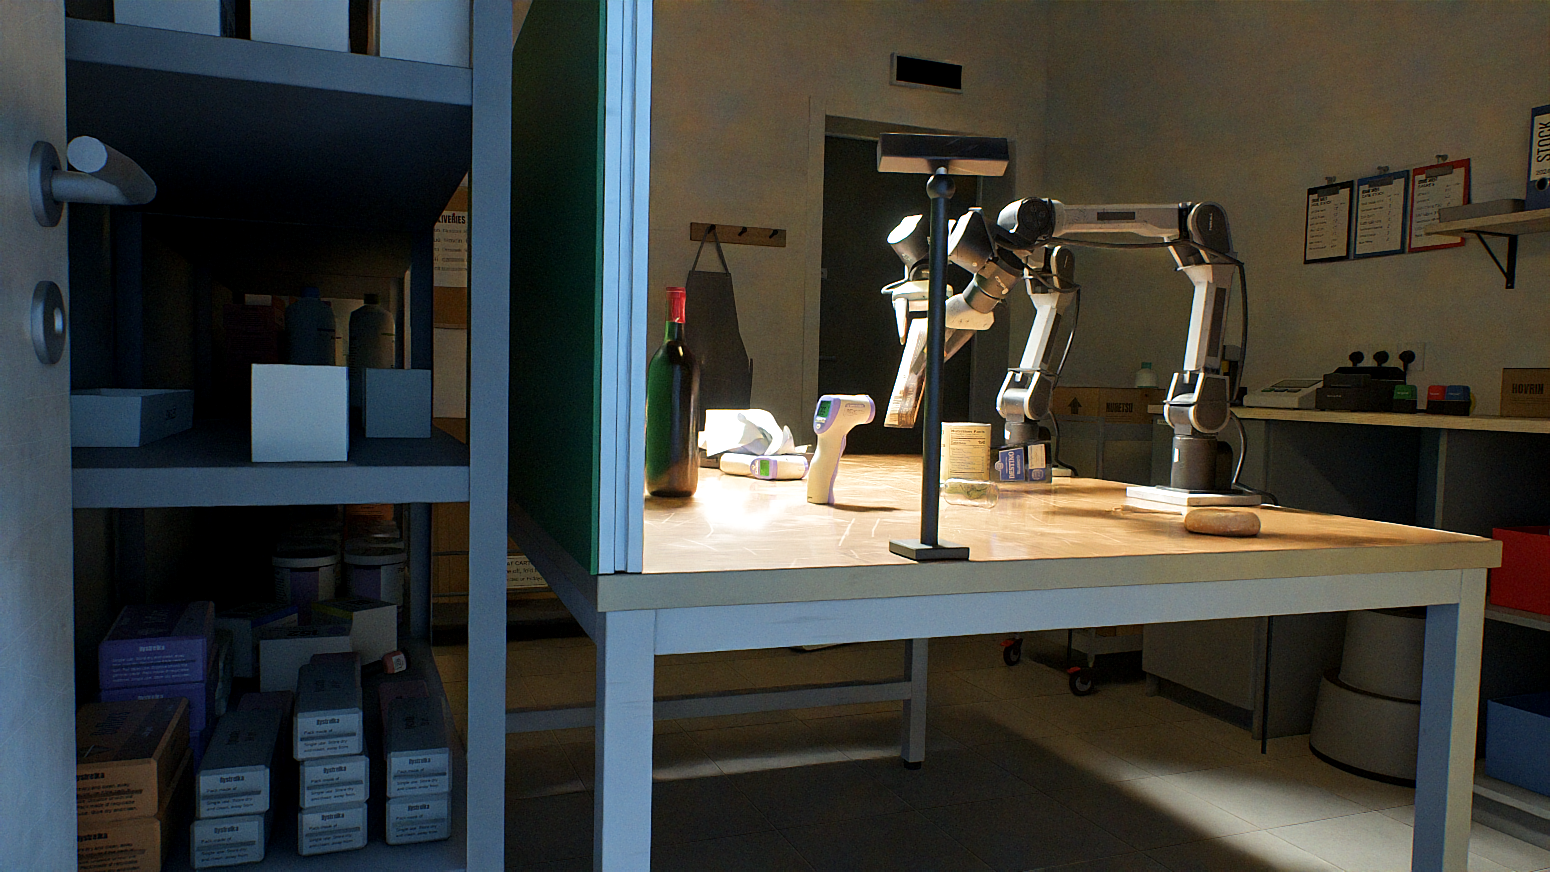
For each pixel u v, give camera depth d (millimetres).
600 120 896
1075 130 4595
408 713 1117
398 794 1001
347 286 2912
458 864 970
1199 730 3014
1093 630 3316
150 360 1967
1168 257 4075
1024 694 3325
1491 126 2927
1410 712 2621
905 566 1021
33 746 657
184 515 2383
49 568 687
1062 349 4678
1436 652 1321
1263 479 2901
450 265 3897
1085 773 2653
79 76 859
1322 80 3433
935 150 1035
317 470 895
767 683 3375
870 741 2851
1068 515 1444
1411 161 3146
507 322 941
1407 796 2554
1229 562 1155
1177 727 3036
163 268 2106
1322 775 2681
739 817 2332
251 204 1505
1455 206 2806
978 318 1637
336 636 1450
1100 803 2463
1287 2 3561
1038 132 4790
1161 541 1215
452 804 1105
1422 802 1338
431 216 1576
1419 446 3098
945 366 5022
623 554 936
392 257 2150
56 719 703
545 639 3868
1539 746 2320
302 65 871
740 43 4254
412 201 1443
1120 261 4328
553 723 2332
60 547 710
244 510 3349
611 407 915
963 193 4997
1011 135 4724
